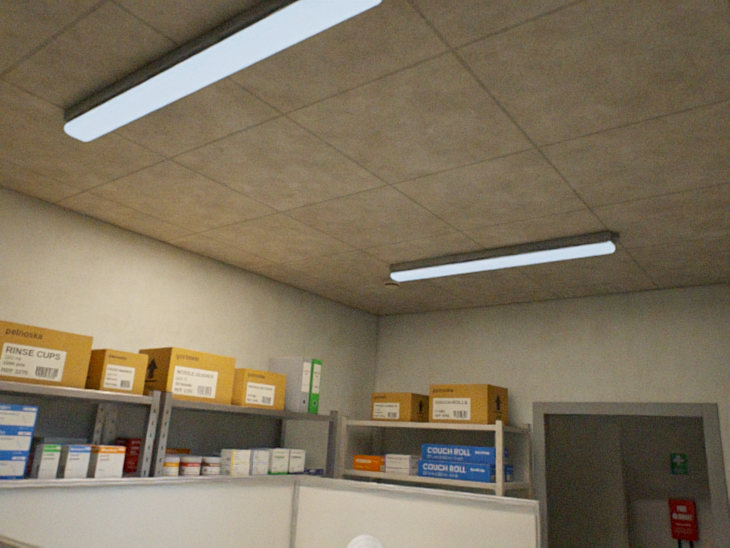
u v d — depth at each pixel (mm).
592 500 4739
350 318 4456
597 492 4721
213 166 2239
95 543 2159
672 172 2082
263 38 1373
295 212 2652
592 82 1602
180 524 2457
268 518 2857
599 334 3690
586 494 4789
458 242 2923
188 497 2504
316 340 4108
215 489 2623
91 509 2162
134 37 1524
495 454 3499
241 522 2720
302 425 3891
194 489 2534
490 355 4091
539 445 3723
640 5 1319
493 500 2401
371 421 3975
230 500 2683
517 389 3913
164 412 2533
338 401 4222
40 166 2324
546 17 1371
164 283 3159
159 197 2568
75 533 2105
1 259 2514
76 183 2469
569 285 3567
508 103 1722
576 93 1655
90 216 2850
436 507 2560
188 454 2974
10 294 2526
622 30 1399
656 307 3532
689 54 1469
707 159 1978
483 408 3579
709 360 3297
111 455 2333
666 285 3453
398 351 4555
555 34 1426
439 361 4318
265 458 3007
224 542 2628
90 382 2422
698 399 3280
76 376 2321
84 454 2260
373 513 2736
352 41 1492
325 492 2926
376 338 4702
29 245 2615
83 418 2717
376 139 1970
